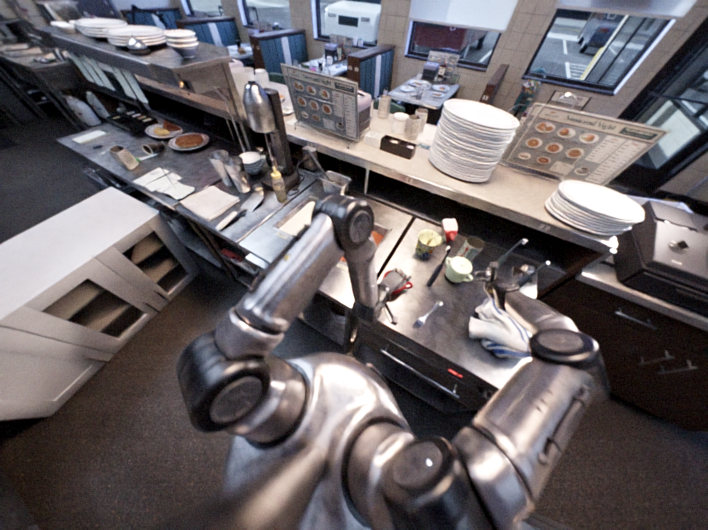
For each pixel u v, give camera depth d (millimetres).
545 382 337
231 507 99
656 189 2989
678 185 2867
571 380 332
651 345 1073
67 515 1076
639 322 984
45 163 2827
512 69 2918
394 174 1126
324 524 350
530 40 2683
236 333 312
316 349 1603
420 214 1232
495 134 876
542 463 268
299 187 1330
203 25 3926
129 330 1540
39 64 2576
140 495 1128
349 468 374
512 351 750
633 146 864
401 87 2978
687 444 1367
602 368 350
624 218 803
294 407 407
